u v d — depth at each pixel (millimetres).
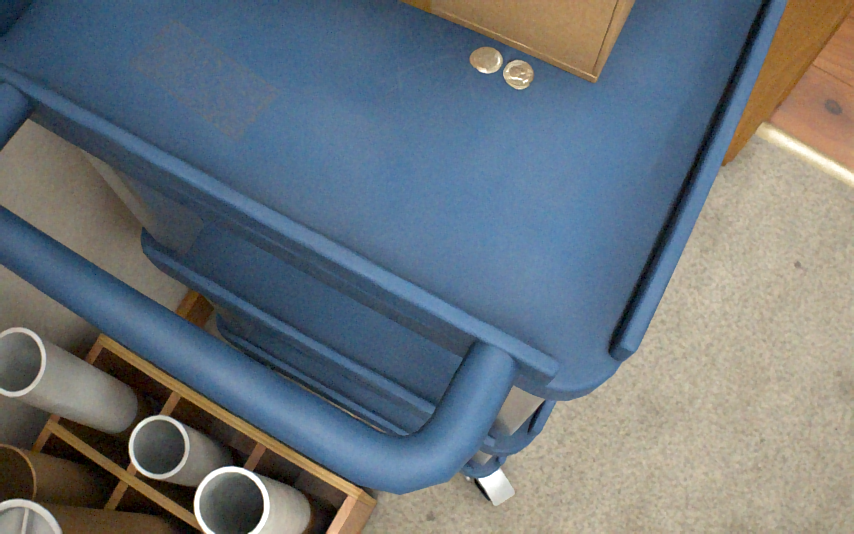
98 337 936
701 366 1276
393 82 473
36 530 586
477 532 1198
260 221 418
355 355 770
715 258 1331
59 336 910
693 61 480
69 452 969
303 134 462
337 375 1097
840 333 1293
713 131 450
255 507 860
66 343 933
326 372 1098
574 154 460
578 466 1229
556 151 460
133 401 895
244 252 800
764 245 1339
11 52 481
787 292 1314
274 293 787
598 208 450
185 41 481
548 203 451
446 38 482
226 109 467
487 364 395
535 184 454
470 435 383
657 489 1218
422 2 480
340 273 426
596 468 1228
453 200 451
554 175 456
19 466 828
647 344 1287
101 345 933
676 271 1324
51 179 757
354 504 883
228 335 1083
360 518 1057
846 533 1193
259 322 769
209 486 653
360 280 417
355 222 446
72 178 791
